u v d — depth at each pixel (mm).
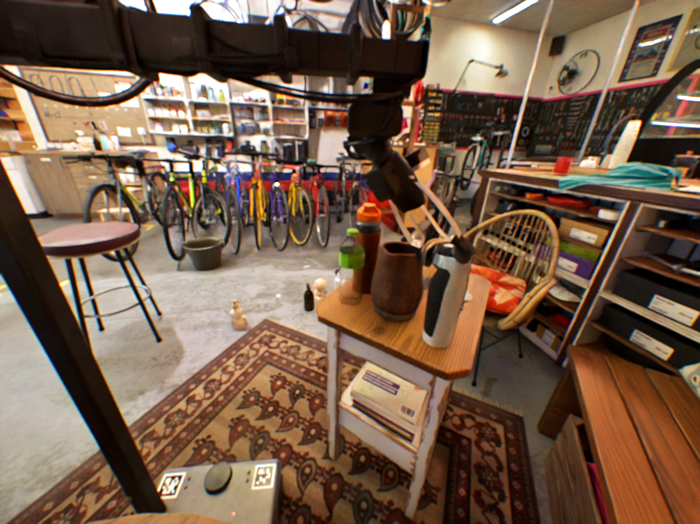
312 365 1338
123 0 3197
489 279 1310
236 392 1181
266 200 3243
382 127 329
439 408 587
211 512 678
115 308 1744
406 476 899
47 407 1095
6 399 1123
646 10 3517
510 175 1569
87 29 242
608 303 1189
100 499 819
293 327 1615
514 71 4657
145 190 2861
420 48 278
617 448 607
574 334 1290
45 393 1155
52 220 3510
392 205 473
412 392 812
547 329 1481
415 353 531
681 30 3227
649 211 1036
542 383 1282
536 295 993
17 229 356
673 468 571
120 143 3717
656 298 1013
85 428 1021
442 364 507
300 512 804
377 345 565
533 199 1516
